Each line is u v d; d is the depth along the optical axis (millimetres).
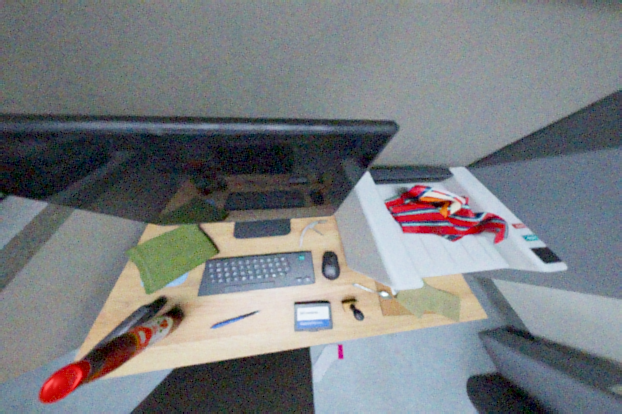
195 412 264
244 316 339
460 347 852
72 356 736
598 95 234
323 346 816
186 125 101
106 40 134
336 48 152
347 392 728
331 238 469
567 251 282
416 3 127
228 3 120
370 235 260
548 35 156
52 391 176
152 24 127
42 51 138
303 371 337
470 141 324
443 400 733
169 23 127
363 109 225
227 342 318
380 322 355
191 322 333
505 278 373
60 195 173
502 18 141
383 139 129
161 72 160
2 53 137
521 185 332
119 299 348
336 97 203
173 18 125
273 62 160
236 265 394
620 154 229
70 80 161
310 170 166
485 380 757
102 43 136
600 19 147
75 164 126
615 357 609
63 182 149
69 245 319
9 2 111
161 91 178
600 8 139
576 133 263
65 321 304
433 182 383
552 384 622
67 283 311
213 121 104
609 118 234
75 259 325
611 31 157
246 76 170
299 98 200
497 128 290
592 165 251
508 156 348
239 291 361
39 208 290
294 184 196
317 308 351
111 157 122
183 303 352
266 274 383
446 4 129
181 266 387
